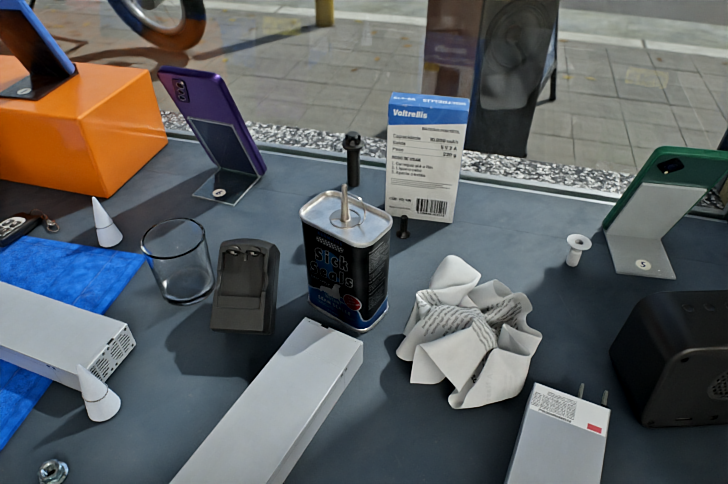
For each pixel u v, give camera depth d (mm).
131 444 385
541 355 446
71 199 621
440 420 400
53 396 415
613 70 2294
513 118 1352
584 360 442
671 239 562
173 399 414
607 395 386
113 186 623
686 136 1846
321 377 398
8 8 541
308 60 2372
